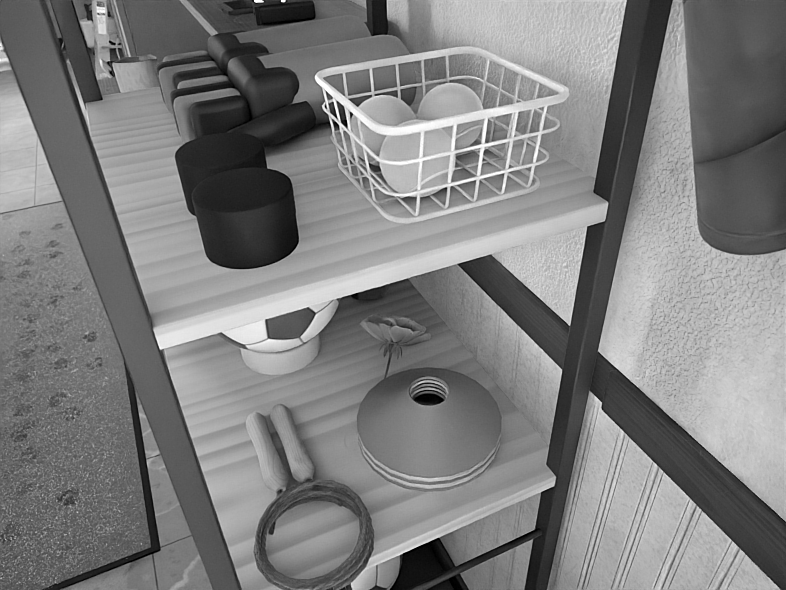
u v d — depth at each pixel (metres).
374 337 0.947
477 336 0.972
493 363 0.946
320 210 0.548
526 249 0.772
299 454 0.771
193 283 0.463
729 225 0.354
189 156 0.527
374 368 0.934
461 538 1.317
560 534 0.894
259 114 0.643
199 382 0.922
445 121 0.471
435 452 0.748
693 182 0.509
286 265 0.478
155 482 1.723
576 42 0.591
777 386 0.488
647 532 0.698
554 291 0.740
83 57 0.777
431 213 0.528
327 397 0.888
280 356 0.910
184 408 0.880
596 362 0.694
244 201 0.457
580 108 0.611
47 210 3.046
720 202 0.348
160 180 0.609
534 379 0.842
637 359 0.634
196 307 0.438
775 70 0.286
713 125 0.321
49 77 0.316
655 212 0.557
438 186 0.510
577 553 0.863
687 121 0.498
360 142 0.514
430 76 0.883
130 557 1.536
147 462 1.780
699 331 0.547
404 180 0.517
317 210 0.548
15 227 2.917
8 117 4.166
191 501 0.520
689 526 0.629
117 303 0.398
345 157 0.628
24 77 0.312
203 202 0.458
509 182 0.580
